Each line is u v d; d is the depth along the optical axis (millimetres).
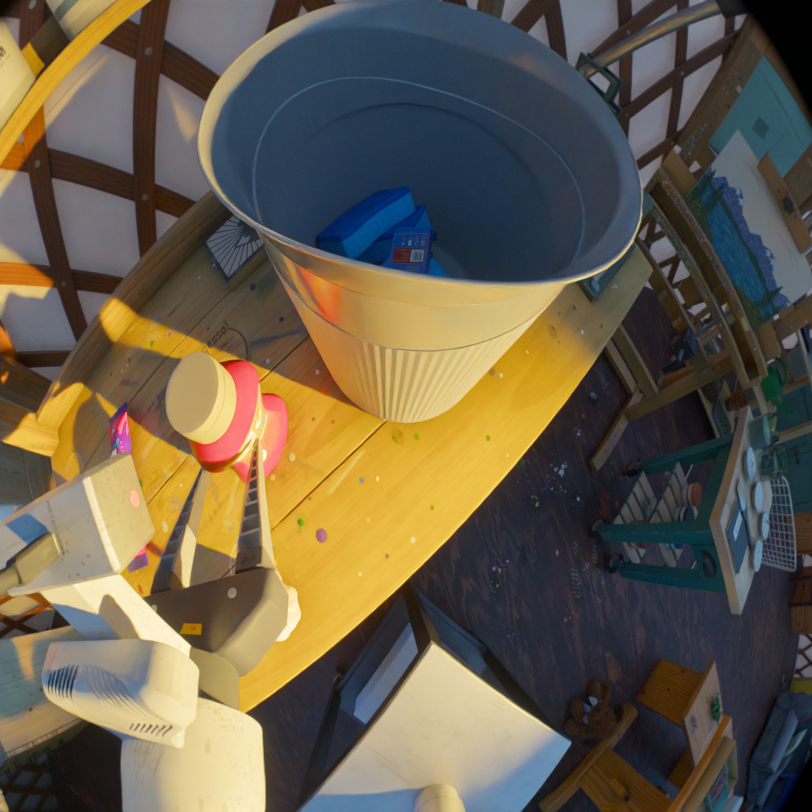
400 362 201
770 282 303
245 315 411
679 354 739
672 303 745
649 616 1117
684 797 317
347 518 365
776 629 902
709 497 593
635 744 975
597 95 131
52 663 60
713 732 558
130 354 408
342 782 433
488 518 1236
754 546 417
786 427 809
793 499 787
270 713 1099
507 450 375
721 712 549
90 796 856
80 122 277
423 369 209
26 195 269
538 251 248
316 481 372
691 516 742
